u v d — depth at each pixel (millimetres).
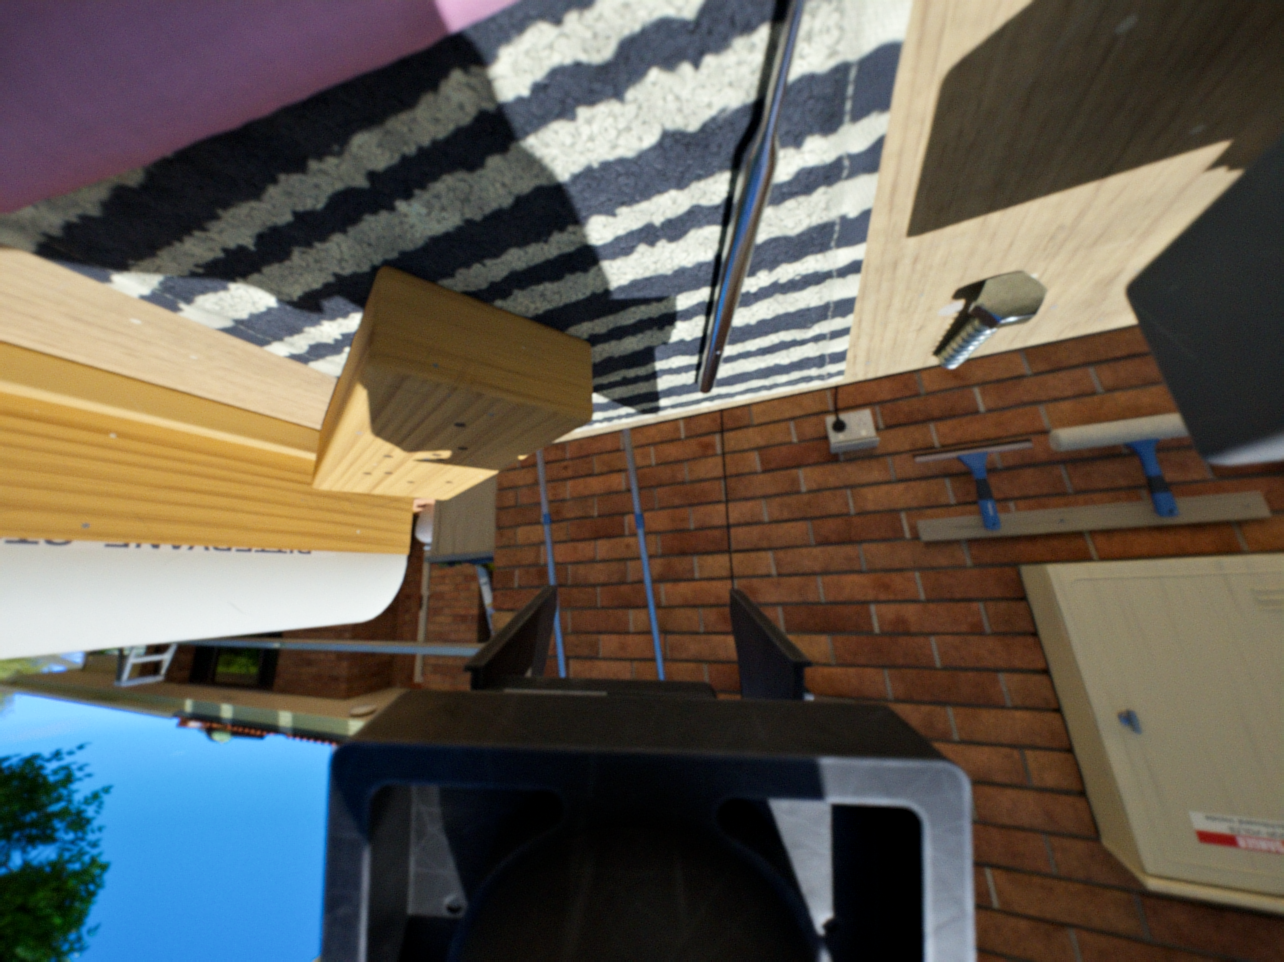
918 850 66
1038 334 177
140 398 177
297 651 5361
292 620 253
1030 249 129
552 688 94
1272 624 771
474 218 104
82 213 98
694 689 95
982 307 139
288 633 5502
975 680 1029
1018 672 1008
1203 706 781
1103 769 839
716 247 116
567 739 69
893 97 85
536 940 51
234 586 217
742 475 1392
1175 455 979
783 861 71
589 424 242
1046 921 899
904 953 69
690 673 1303
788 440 1348
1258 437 65
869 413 1222
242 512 208
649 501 1499
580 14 68
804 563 1244
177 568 197
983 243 125
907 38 76
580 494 1624
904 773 65
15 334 145
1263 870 713
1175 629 818
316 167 90
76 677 7448
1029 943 896
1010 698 997
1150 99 88
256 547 211
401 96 78
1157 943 833
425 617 5394
